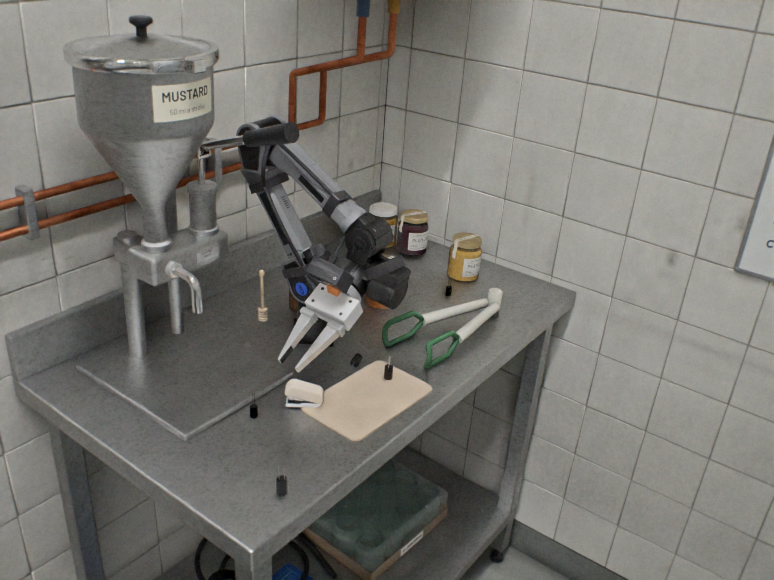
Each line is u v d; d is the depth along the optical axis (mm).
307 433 1220
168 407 1236
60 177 1250
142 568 1751
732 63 1397
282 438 1205
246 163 1357
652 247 1616
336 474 1138
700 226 1538
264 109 1582
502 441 2061
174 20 1328
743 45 1375
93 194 1314
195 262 1255
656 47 1472
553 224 1745
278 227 1399
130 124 1028
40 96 1174
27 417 1354
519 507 2104
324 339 1290
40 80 1165
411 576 1800
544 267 1798
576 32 1560
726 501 1707
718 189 1494
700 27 1410
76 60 1000
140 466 1123
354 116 1835
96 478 1541
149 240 1198
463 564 1844
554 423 1934
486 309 1552
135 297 1306
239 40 1465
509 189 1785
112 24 1233
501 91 1711
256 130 1124
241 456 1159
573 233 1721
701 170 1499
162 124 1040
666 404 1720
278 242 1728
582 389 1848
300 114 1677
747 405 1602
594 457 1892
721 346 1595
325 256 1425
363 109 1855
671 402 1711
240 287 1653
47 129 1203
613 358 1765
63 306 1340
